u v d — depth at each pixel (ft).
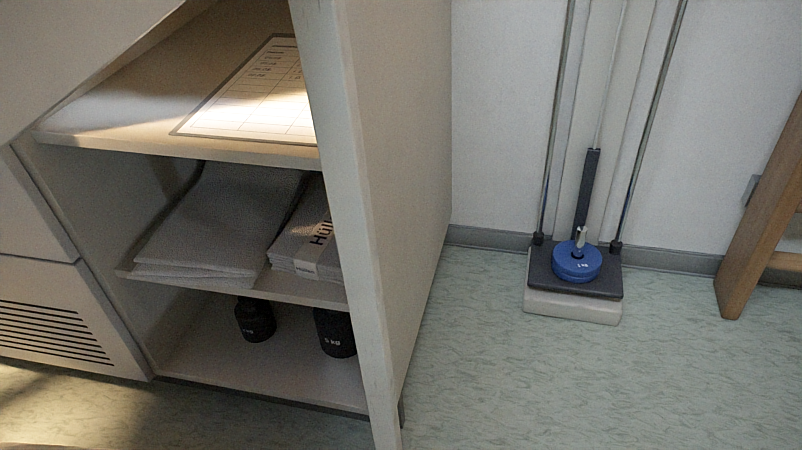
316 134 1.347
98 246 2.734
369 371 1.999
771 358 3.554
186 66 2.721
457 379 3.564
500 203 4.173
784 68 3.087
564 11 3.164
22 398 3.699
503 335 3.807
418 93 2.708
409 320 3.150
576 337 3.757
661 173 3.678
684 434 3.207
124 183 2.851
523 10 3.215
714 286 3.988
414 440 3.271
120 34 0.481
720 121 3.359
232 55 2.793
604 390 3.443
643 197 3.830
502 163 3.933
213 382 3.252
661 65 3.027
